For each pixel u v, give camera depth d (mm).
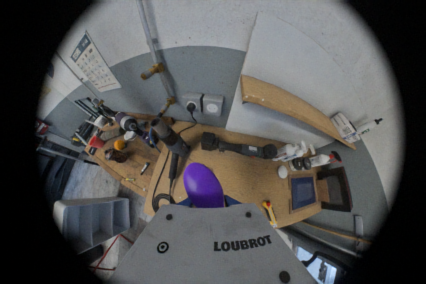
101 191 542
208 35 127
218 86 275
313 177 370
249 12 68
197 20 92
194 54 175
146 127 486
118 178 274
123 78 209
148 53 149
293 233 372
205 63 201
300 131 362
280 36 86
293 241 320
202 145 347
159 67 179
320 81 127
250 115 348
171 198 269
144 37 101
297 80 161
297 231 372
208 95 299
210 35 127
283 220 248
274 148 359
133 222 532
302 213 255
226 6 63
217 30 115
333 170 258
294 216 252
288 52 110
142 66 185
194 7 63
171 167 290
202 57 183
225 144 373
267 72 174
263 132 447
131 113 456
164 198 262
